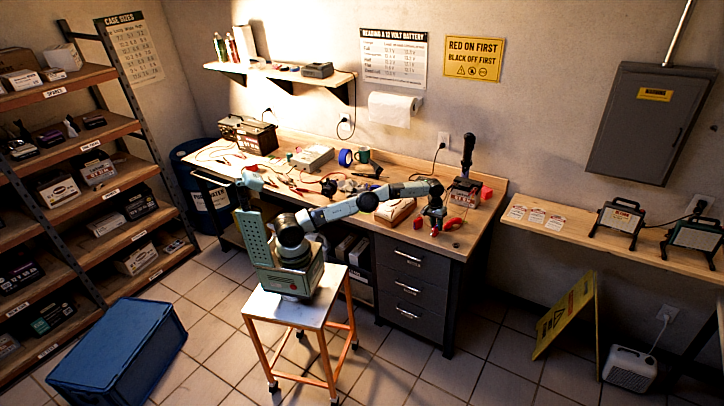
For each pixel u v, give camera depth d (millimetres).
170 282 3009
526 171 2063
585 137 1814
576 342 2379
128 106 2927
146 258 2987
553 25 1644
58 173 2372
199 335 2585
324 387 2035
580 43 1626
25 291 2313
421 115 2225
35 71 2227
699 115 1542
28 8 2296
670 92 1471
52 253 2728
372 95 2201
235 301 2811
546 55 1719
